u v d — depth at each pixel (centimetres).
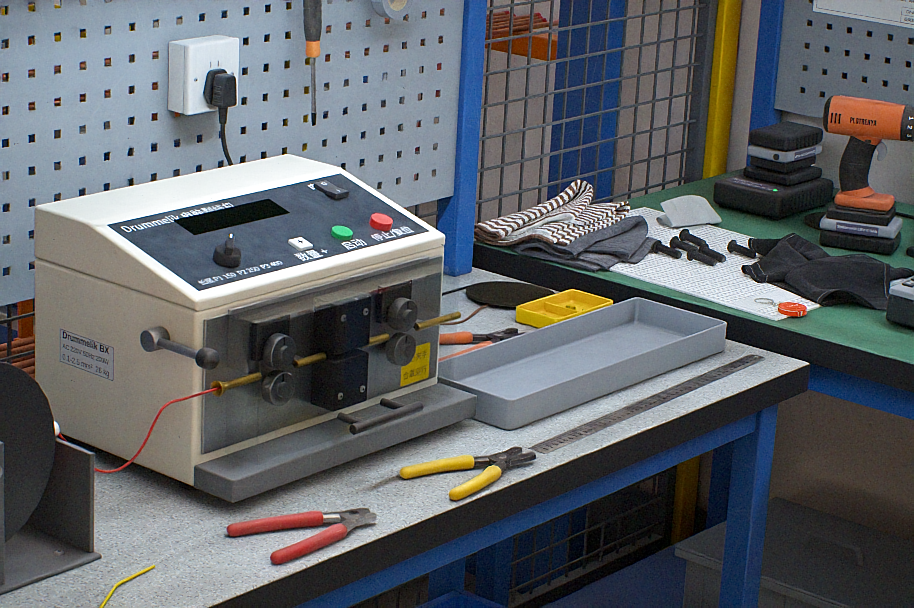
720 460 398.0
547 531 404.3
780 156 357.5
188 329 233.1
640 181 408.0
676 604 371.4
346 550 227.8
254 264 241.7
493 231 331.6
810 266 318.6
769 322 303.3
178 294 233.0
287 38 300.9
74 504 222.2
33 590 214.4
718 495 399.8
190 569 220.9
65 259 243.8
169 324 234.8
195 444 236.3
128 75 266.5
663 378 284.6
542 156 354.6
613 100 380.8
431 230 260.9
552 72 416.1
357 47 296.7
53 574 217.6
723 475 398.2
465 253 323.3
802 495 398.4
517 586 378.0
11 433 213.9
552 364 286.3
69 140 261.7
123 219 242.9
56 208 244.7
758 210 356.3
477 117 318.2
